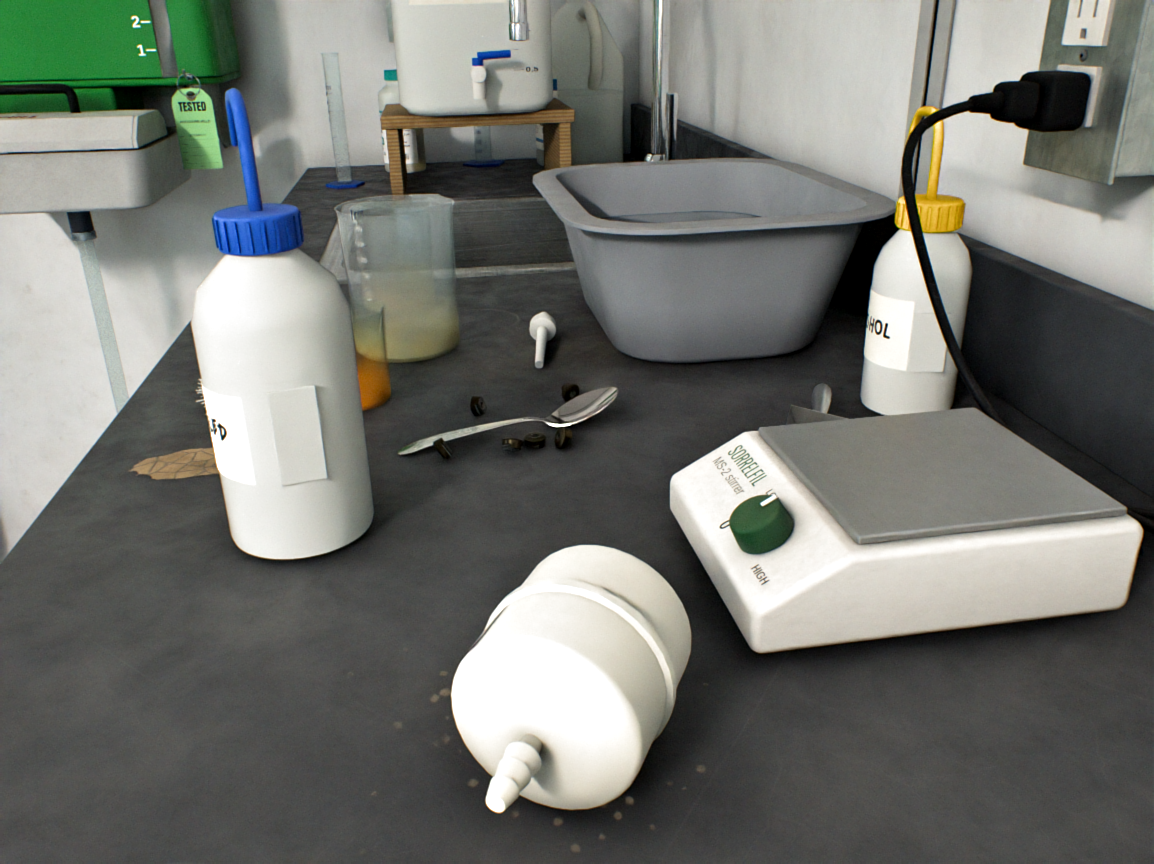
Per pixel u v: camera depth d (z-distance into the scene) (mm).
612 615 317
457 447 605
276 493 463
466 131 1794
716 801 330
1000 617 408
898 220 597
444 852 313
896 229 783
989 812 323
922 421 493
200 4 1461
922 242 526
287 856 313
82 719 378
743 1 1177
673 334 714
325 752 357
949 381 615
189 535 510
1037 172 628
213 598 454
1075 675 387
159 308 1847
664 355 727
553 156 1495
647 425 629
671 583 455
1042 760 344
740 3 1189
